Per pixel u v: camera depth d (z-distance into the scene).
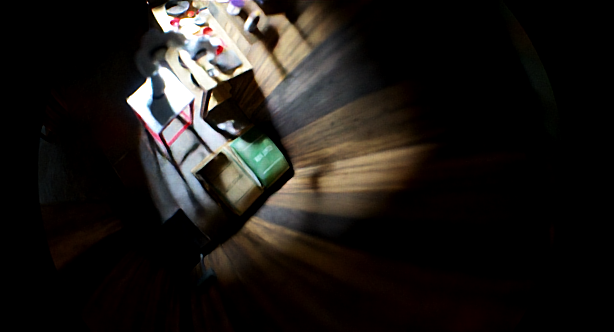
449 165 0.792
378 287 0.567
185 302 1.224
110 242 0.925
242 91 2.062
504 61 0.389
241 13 1.168
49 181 0.678
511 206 0.381
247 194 1.913
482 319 0.220
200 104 1.881
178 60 1.648
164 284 1.280
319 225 1.145
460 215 0.555
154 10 1.016
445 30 0.553
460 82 0.678
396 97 1.017
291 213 1.526
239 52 1.574
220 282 1.225
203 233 1.891
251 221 1.941
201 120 2.058
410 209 0.778
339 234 0.960
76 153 1.056
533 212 0.274
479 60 0.522
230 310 0.884
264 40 1.295
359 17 0.797
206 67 1.387
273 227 1.510
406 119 1.075
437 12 0.512
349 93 1.227
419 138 1.089
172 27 1.170
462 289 0.347
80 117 1.071
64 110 0.782
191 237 1.806
